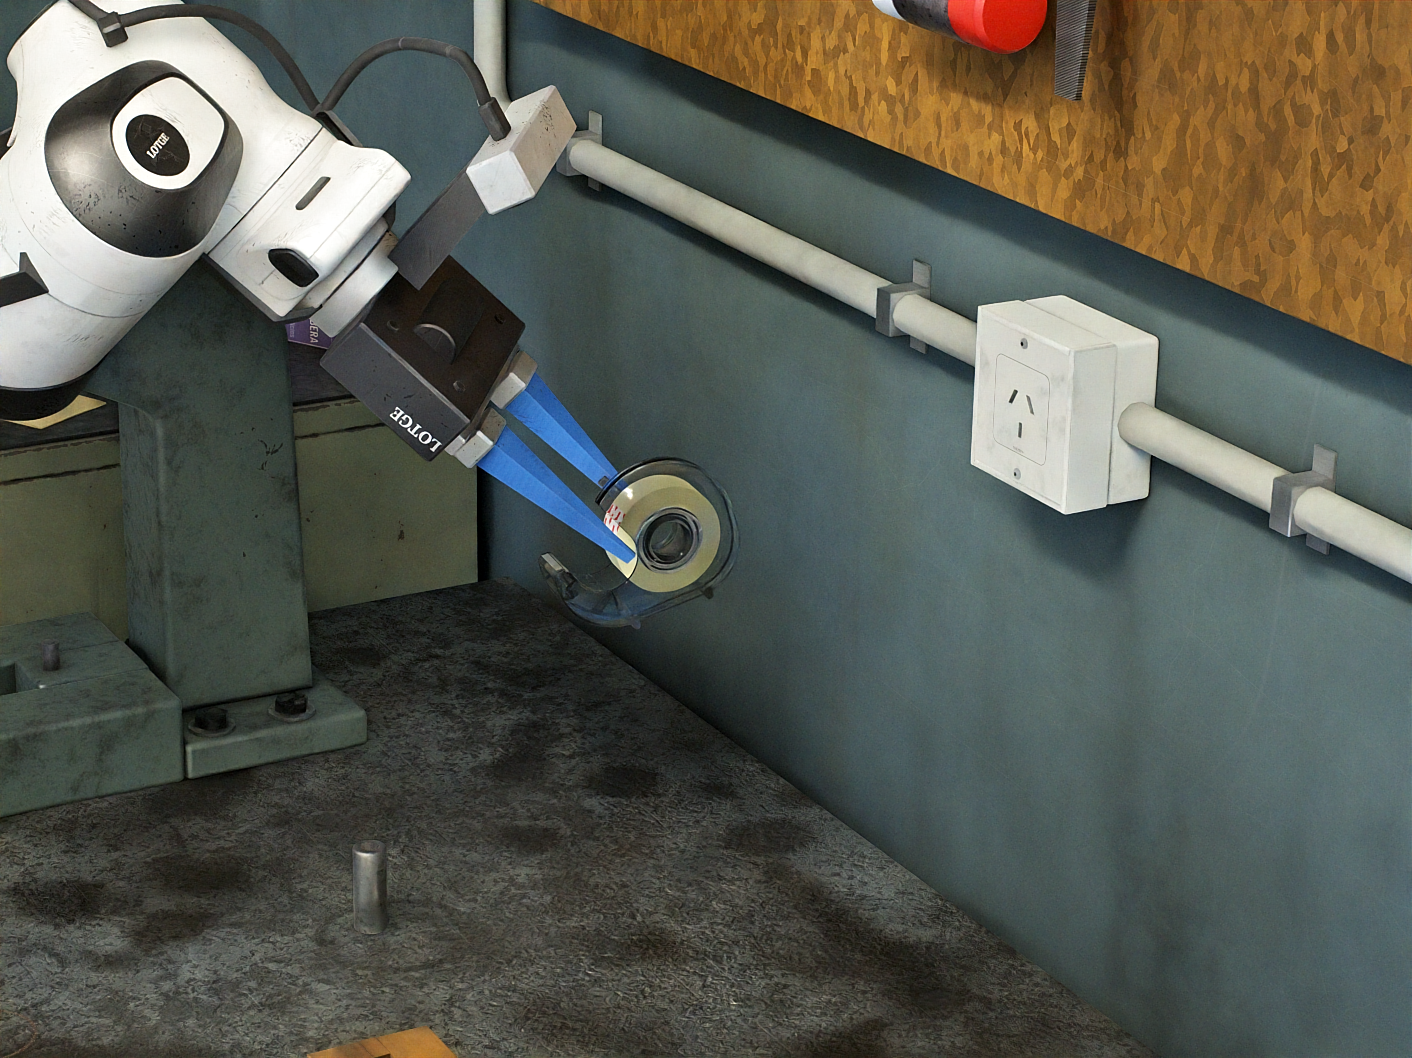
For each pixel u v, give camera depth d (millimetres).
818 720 1851
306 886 1734
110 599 2072
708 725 1938
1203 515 1508
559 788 1853
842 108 1654
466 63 1537
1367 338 1329
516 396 1654
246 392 1839
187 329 1810
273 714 1881
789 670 1871
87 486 2040
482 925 1697
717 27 1751
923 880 1778
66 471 2030
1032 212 1590
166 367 1811
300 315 1593
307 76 2354
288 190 1565
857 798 1827
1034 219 1589
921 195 1674
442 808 1826
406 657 2025
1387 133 1299
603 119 1965
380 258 1594
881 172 1703
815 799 1868
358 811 1820
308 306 1596
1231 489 1452
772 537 1865
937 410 1692
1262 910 1515
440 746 1903
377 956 1663
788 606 1861
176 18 1565
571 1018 1608
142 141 1492
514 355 1671
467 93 2125
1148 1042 1614
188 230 1499
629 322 1977
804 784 1877
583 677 2001
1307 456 1436
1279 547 1463
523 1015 1610
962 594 1699
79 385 1577
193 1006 1611
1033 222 1590
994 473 1565
